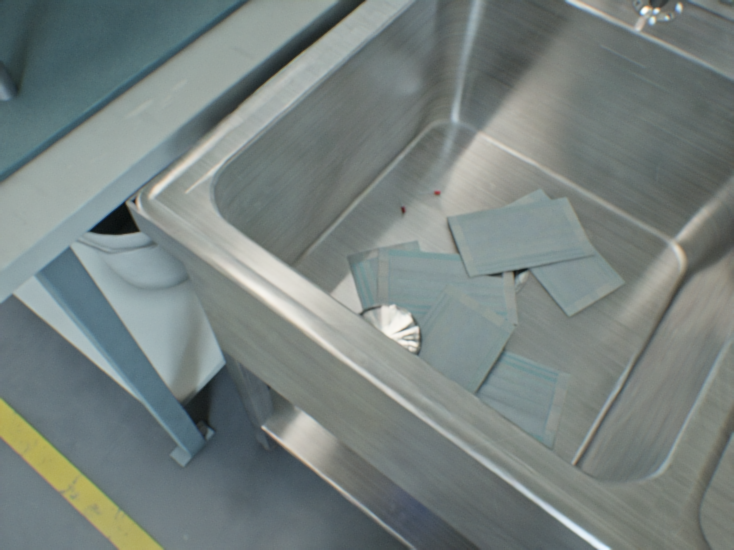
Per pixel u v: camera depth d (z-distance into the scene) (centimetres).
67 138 63.6
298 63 63.0
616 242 83.4
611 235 84.0
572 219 84.2
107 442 127.6
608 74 73.3
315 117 65.1
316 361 52.2
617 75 72.7
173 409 105.7
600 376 73.9
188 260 54.8
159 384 96.2
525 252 80.9
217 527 120.5
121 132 64.3
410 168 88.3
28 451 125.9
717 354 49.9
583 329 76.8
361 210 84.3
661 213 82.0
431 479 58.3
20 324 139.6
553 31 73.9
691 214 79.2
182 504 122.3
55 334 138.8
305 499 123.7
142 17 71.2
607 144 79.9
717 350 50.6
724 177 73.1
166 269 120.9
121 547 117.9
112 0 72.5
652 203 81.8
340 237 82.0
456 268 79.9
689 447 45.4
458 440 44.9
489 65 82.9
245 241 52.5
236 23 73.2
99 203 61.5
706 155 72.6
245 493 123.8
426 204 85.3
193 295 128.1
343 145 73.6
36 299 126.3
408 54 74.9
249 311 54.2
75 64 67.1
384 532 121.2
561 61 76.0
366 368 47.2
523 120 85.6
